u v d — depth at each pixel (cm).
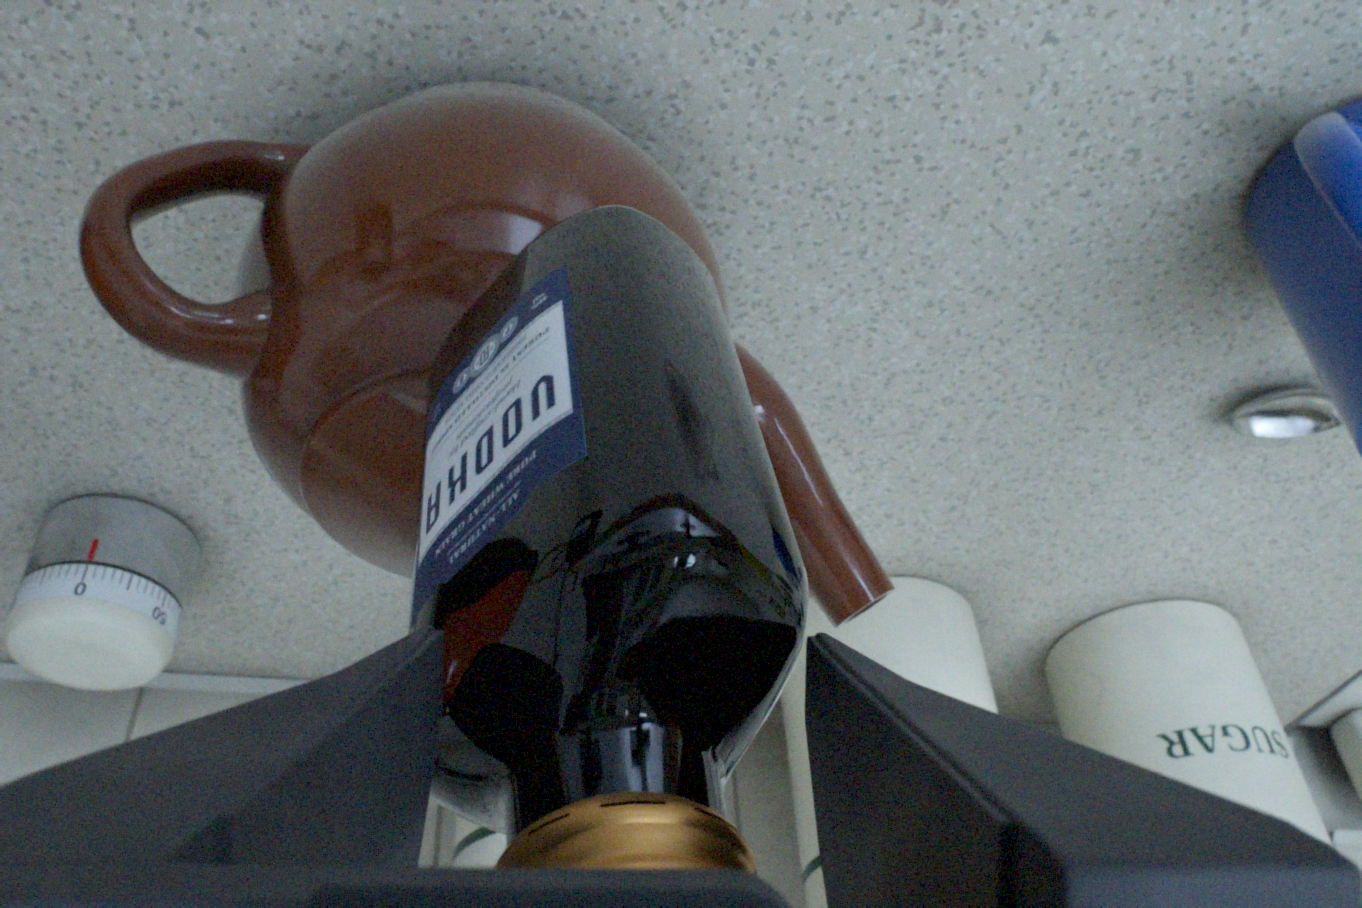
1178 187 37.3
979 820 8.7
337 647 56.4
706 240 31.0
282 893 6.6
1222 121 35.4
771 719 63.3
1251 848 7.7
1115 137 35.7
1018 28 32.7
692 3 31.6
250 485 46.5
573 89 33.4
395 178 26.9
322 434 27.0
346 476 27.7
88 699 56.0
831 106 34.3
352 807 10.8
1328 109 35.3
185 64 32.2
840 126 34.9
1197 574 55.3
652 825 12.4
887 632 51.8
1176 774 51.4
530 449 16.6
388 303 25.9
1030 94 34.3
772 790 60.7
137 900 6.5
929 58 33.2
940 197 37.1
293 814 9.2
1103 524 51.7
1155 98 34.7
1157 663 54.7
